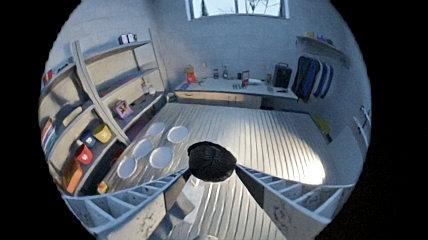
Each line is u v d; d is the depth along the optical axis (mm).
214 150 93
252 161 606
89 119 734
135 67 1292
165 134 893
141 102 1247
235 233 286
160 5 1163
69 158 423
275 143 683
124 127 854
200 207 418
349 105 669
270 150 645
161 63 1838
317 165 434
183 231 307
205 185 530
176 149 753
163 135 894
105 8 487
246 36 1245
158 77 1832
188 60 1762
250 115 988
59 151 305
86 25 389
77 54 316
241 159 632
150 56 1530
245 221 331
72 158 426
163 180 61
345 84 733
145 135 898
